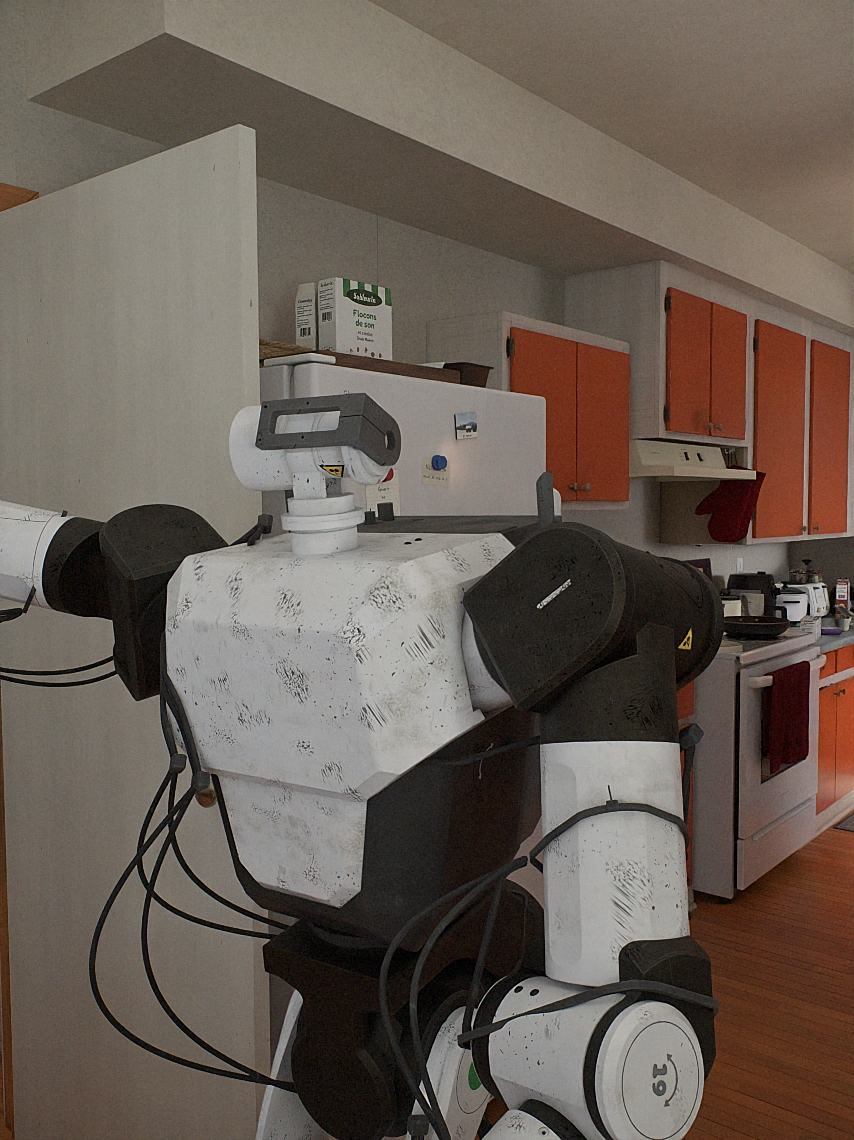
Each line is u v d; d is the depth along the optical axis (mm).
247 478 773
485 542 773
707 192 3695
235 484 1665
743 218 3953
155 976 1879
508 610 663
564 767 635
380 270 3074
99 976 1998
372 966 785
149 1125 1915
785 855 3906
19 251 2045
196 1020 1807
